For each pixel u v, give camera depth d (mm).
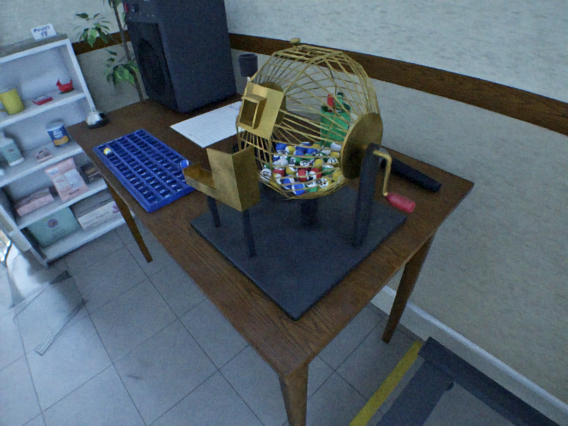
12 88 1156
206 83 1032
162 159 800
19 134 1353
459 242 845
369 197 474
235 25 1085
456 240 850
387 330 1103
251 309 457
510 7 500
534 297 742
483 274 833
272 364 394
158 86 1037
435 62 659
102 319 1278
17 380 1059
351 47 797
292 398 585
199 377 1085
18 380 1059
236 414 985
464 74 626
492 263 795
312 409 989
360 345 1155
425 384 880
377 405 985
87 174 1534
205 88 1039
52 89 1372
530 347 815
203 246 561
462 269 880
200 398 1028
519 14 496
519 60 535
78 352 1159
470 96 635
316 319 440
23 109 1189
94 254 1580
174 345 1183
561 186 583
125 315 1292
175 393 1041
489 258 795
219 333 1219
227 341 1192
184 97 1001
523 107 566
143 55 1007
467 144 698
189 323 1257
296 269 496
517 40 520
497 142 644
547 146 570
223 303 467
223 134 904
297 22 881
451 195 643
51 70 1331
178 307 1318
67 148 1382
